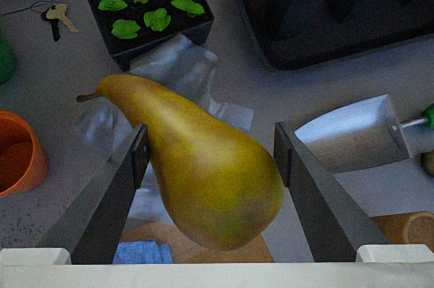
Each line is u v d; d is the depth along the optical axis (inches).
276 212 6.95
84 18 19.47
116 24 16.60
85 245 3.87
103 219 4.52
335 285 2.33
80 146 17.67
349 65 19.46
